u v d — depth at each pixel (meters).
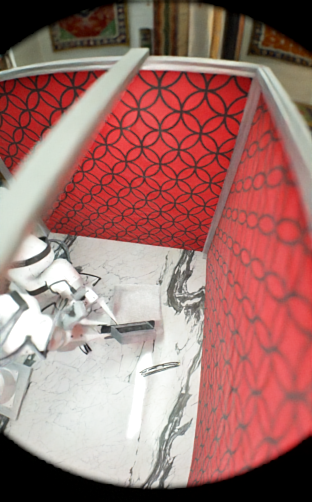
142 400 0.658
